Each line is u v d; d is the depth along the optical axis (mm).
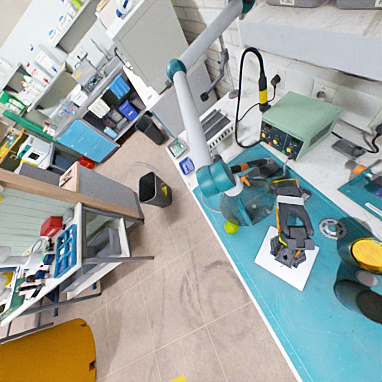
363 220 468
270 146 697
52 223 1253
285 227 347
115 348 1544
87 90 2290
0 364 1201
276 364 970
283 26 288
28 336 1509
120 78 2164
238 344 1095
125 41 955
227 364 1084
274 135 631
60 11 1941
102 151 2905
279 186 411
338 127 594
